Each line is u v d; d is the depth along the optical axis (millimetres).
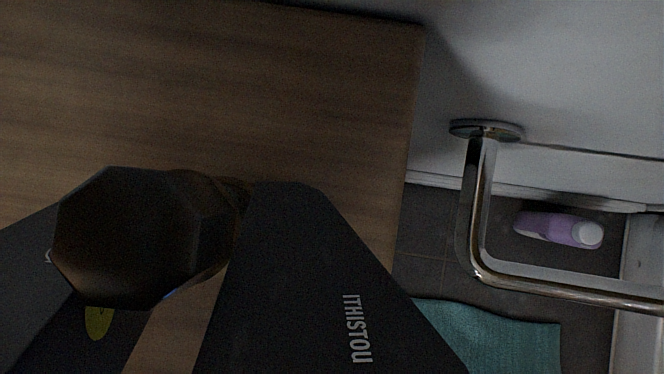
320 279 83
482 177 329
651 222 898
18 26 164
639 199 778
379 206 160
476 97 264
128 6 164
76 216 72
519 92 243
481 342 955
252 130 162
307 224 99
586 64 190
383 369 65
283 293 79
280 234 96
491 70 213
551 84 222
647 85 207
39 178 163
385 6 160
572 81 214
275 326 72
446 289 969
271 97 162
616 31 157
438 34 179
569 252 965
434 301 959
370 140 160
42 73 164
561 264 965
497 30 168
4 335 71
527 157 475
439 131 394
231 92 162
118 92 163
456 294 968
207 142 162
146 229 72
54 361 75
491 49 187
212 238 79
